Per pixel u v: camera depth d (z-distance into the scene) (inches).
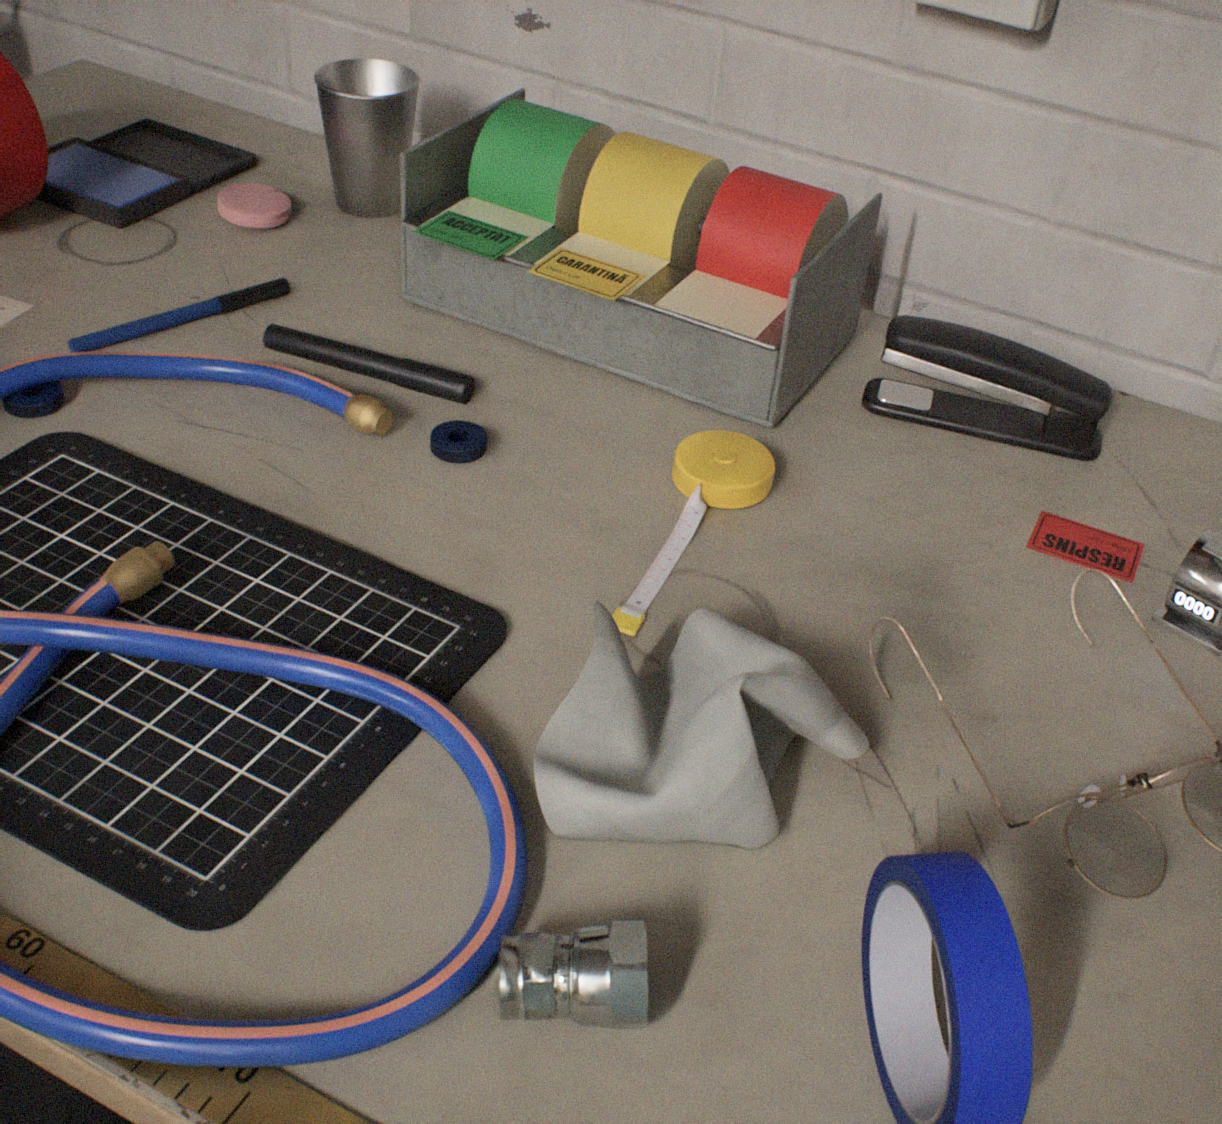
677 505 31.47
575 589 28.83
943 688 27.59
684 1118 19.94
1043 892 23.82
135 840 22.61
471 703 25.97
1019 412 35.52
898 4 37.19
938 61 37.46
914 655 28.27
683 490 31.74
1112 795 24.92
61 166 40.48
